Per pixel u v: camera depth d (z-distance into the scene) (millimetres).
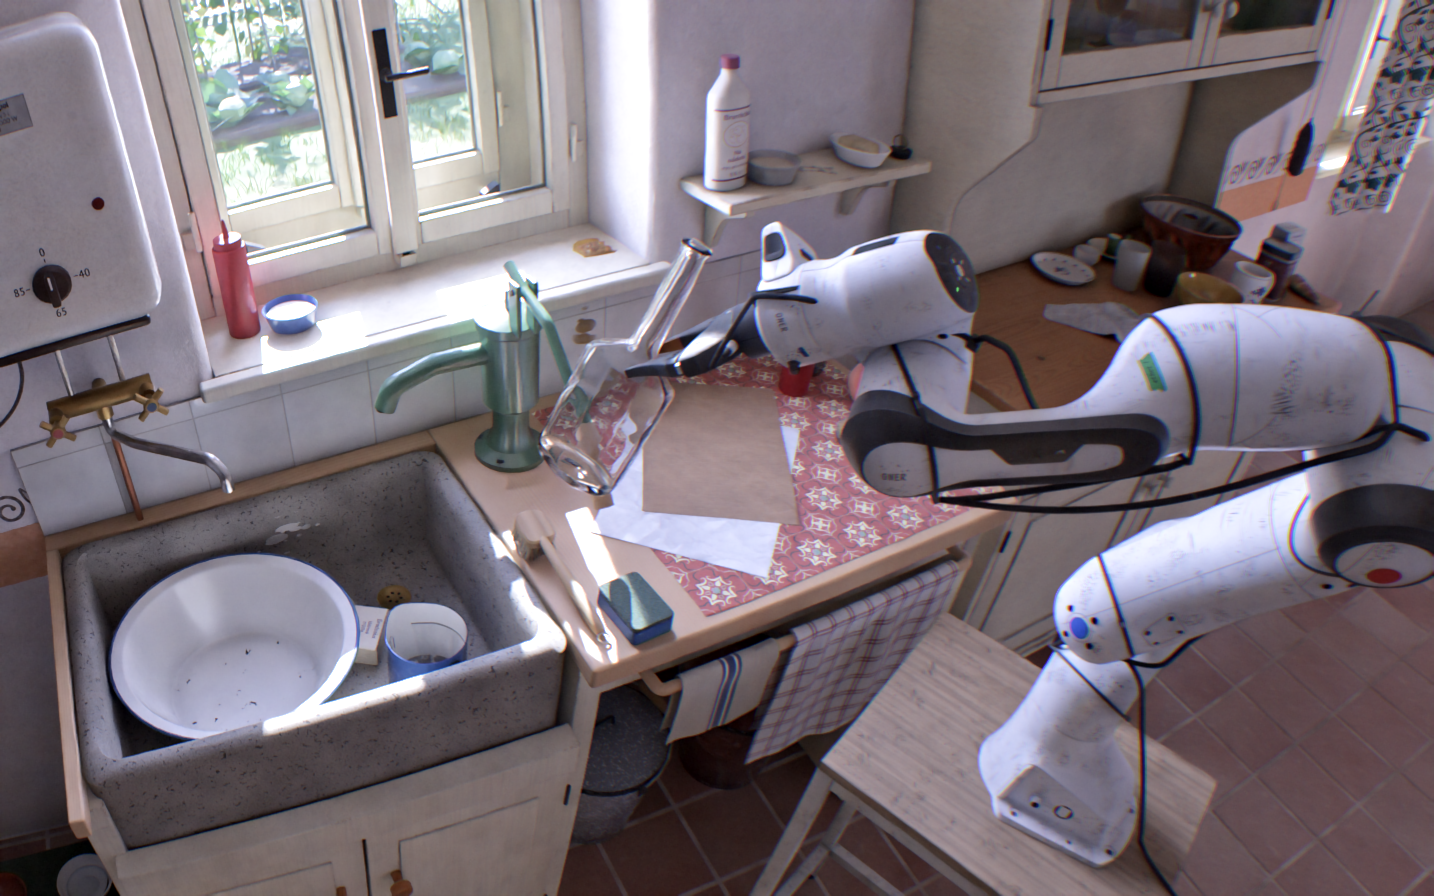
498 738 1183
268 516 1493
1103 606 588
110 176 1006
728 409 1356
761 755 1229
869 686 1151
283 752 1129
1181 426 408
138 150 1206
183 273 1328
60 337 1128
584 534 1238
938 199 1234
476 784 1159
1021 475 508
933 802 834
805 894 1433
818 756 1616
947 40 1088
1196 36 899
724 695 1099
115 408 1443
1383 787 956
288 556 1461
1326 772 1048
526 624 1152
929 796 842
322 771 1166
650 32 1167
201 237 1493
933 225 1266
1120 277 1274
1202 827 1129
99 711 1225
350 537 1542
